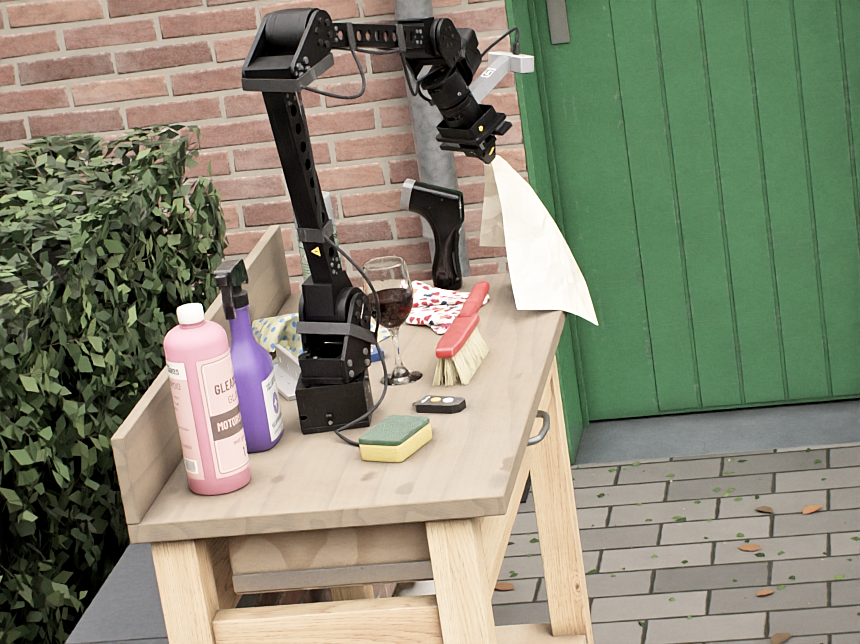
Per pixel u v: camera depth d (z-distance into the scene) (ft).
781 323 18.341
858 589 15.309
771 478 17.247
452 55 12.362
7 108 17.844
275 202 17.758
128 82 17.643
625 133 18.072
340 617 10.801
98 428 13.600
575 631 13.865
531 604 15.806
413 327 12.833
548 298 12.741
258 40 11.133
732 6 17.665
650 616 15.374
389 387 11.964
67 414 13.088
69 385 14.030
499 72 12.649
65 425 12.968
